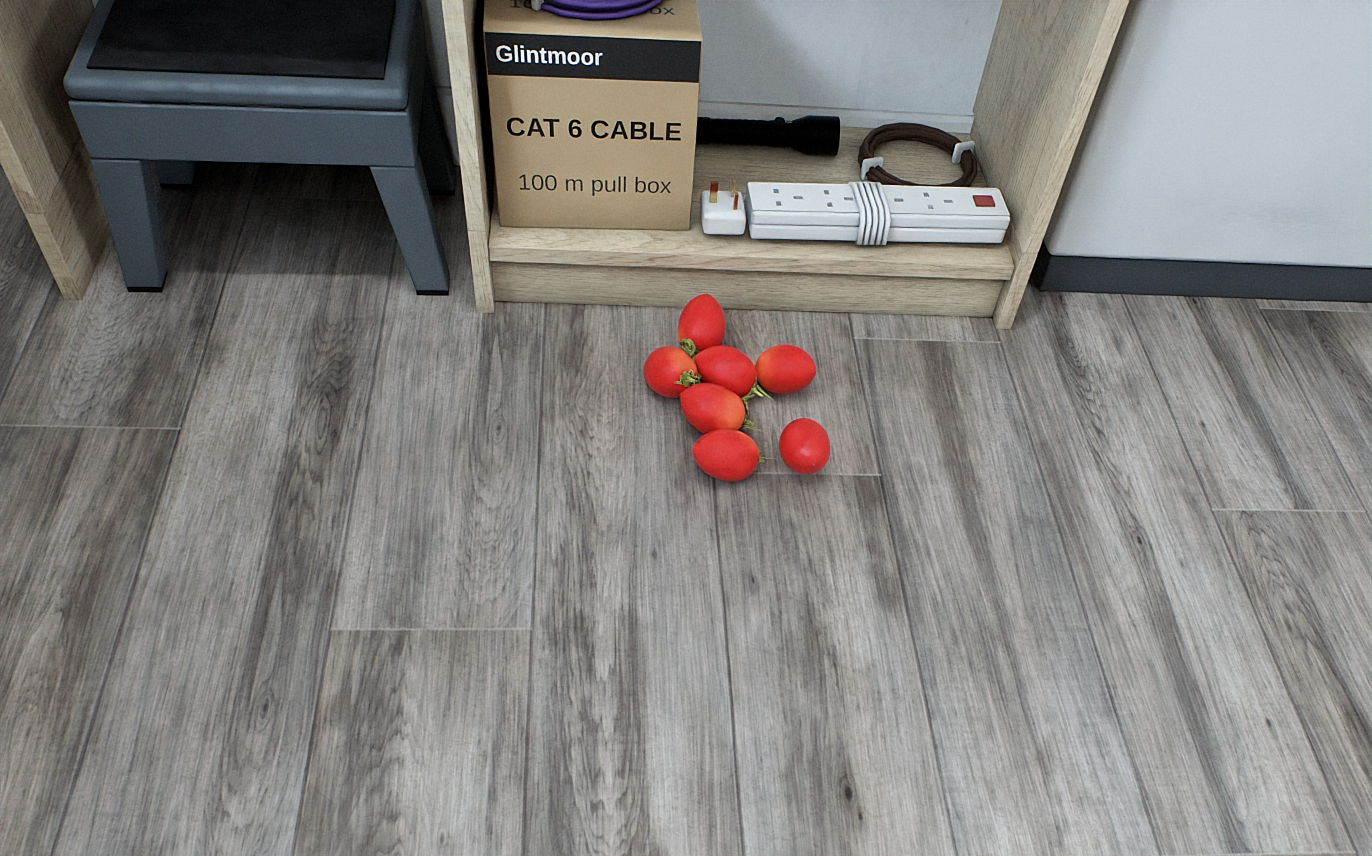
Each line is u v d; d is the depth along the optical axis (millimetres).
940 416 1182
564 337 1197
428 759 891
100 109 1017
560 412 1131
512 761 897
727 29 1256
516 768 894
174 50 1033
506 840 857
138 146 1048
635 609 997
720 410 1093
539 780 890
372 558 1002
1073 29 1063
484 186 1118
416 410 1114
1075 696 987
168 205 1263
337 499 1038
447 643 957
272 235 1250
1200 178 1205
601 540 1039
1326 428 1230
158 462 1043
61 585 954
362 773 879
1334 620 1068
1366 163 1205
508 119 1074
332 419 1096
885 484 1116
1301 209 1246
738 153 1289
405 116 1052
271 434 1077
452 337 1181
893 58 1296
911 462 1137
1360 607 1081
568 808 878
